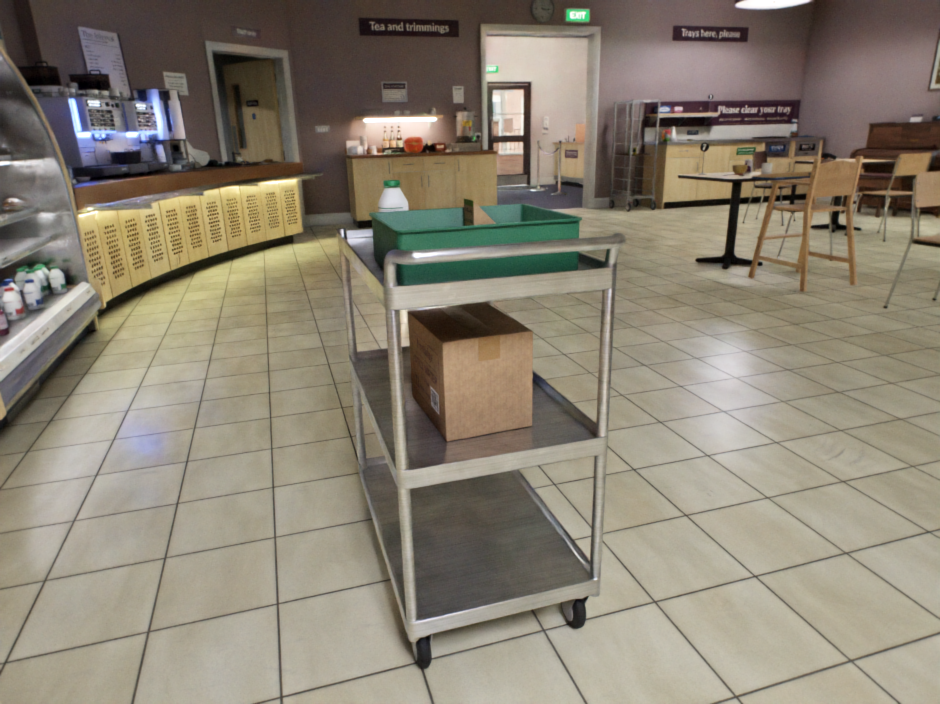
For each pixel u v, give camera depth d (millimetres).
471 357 1308
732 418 2588
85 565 1788
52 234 3800
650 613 1557
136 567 1774
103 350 3644
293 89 8005
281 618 1572
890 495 2024
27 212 3583
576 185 13523
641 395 2835
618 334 3691
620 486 2115
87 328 3961
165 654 1470
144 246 4888
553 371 3146
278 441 2492
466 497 1793
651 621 1531
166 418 2726
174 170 5416
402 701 1332
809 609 1556
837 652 1427
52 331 3103
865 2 8969
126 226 4639
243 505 2062
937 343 3402
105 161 4747
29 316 3281
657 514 1956
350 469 2268
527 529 1641
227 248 6136
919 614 1531
